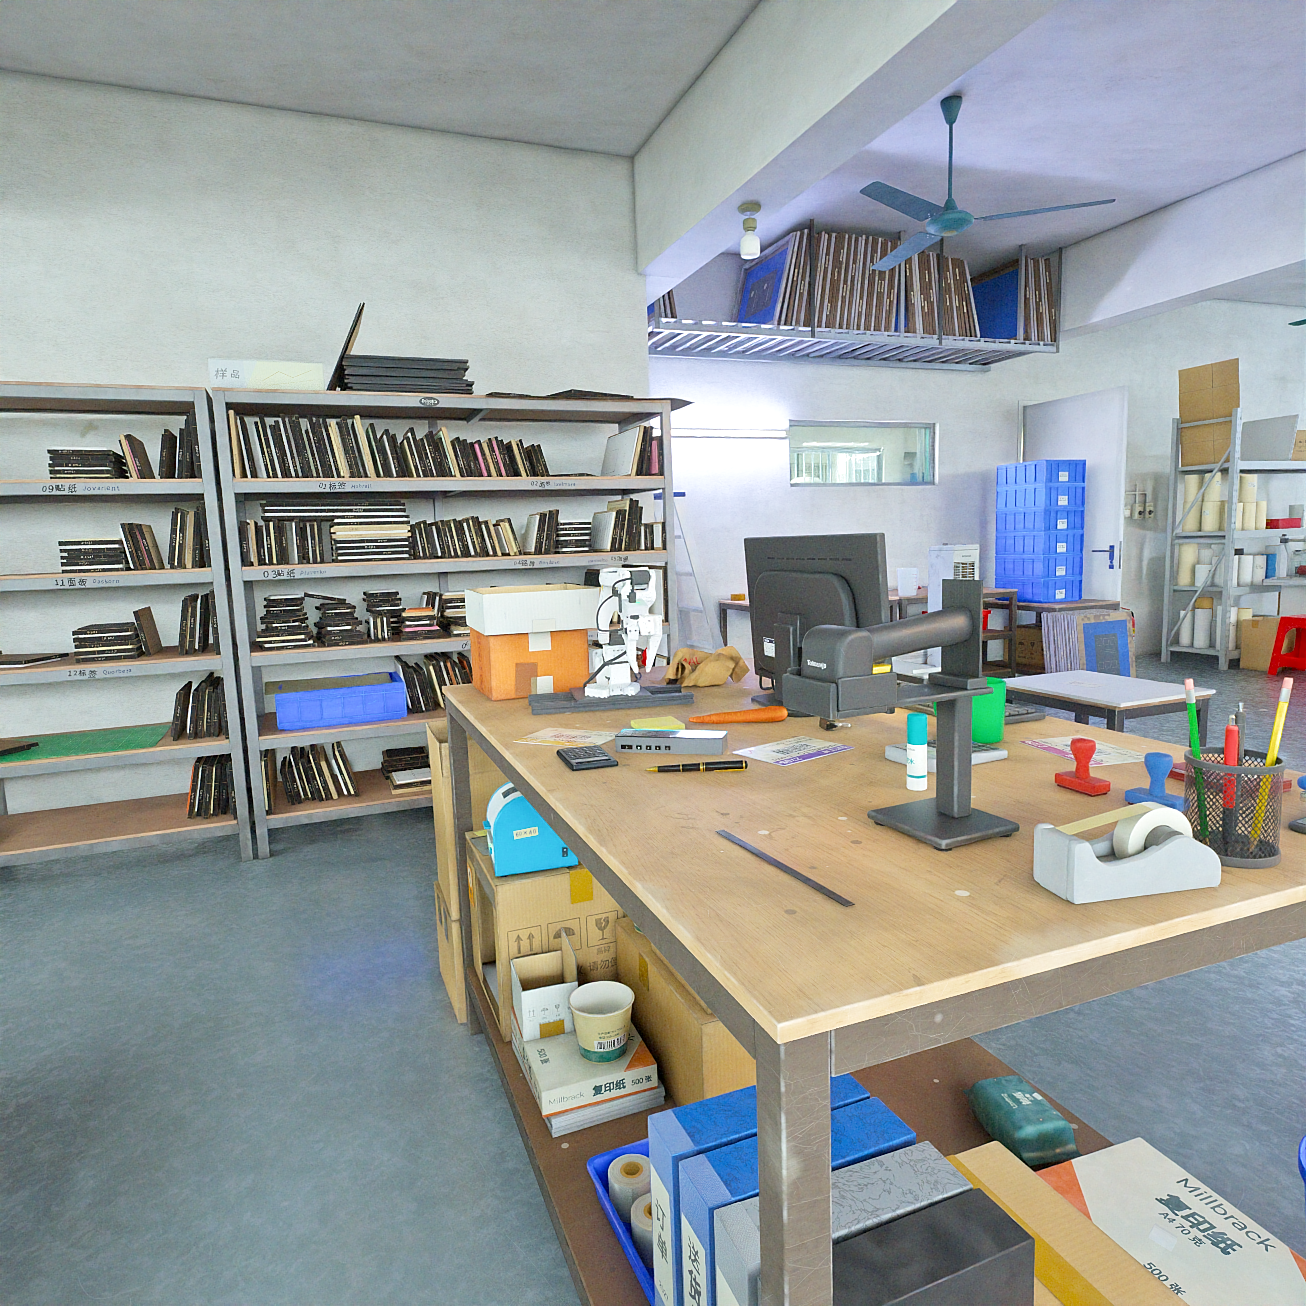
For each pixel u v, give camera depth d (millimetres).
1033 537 6321
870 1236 816
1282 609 6958
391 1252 1491
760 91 3255
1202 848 767
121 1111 1899
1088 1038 2039
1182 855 764
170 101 3712
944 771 947
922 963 658
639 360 4598
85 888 3193
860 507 6643
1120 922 715
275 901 3008
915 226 5619
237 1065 2052
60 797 3847
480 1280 1428
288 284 3951
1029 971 662
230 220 3840
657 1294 1016
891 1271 777
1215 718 5284
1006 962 655
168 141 3725
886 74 2655
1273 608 8509
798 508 6446
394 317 4131
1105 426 6400
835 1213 845
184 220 3777
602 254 4463
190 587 3942
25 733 3772
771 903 774
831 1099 1014
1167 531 7347
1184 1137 1703
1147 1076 1893
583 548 3887
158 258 3757
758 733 1445
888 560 6792
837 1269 781
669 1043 1578
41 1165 1741
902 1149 929
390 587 4261
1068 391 7264
